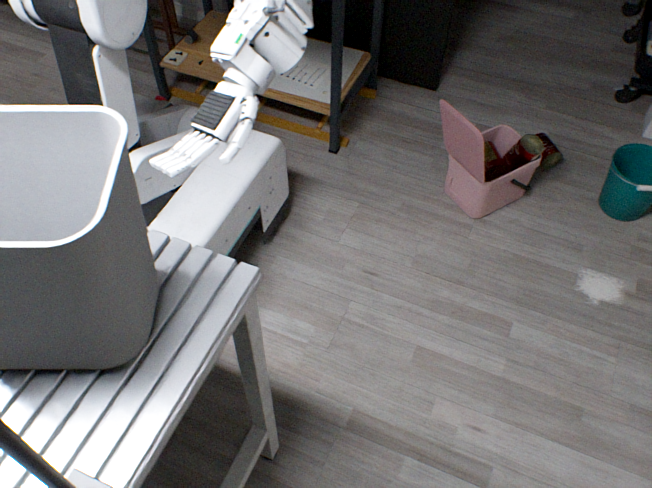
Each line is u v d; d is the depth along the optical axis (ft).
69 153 2.439
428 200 6.881
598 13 9.247
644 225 6.663
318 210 6.783
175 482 4.964
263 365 3.792
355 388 5.475
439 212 6.770
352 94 7.213
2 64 8.414
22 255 1.938
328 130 7.600
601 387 5.488
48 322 2.299
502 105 7.908
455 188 6.731
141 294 2.553
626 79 8.252
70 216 2.737
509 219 6.711
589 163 7.254
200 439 5.184
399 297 6.076
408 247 6.466
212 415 5.315
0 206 2.685
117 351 2.557
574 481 4.978
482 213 6.635
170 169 2.719
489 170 6.559
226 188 5.288
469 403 5.391
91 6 3.578
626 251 6.442
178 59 7.524
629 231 6.610
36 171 2.518
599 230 6.618
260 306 6.006
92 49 3.968
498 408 5.363
